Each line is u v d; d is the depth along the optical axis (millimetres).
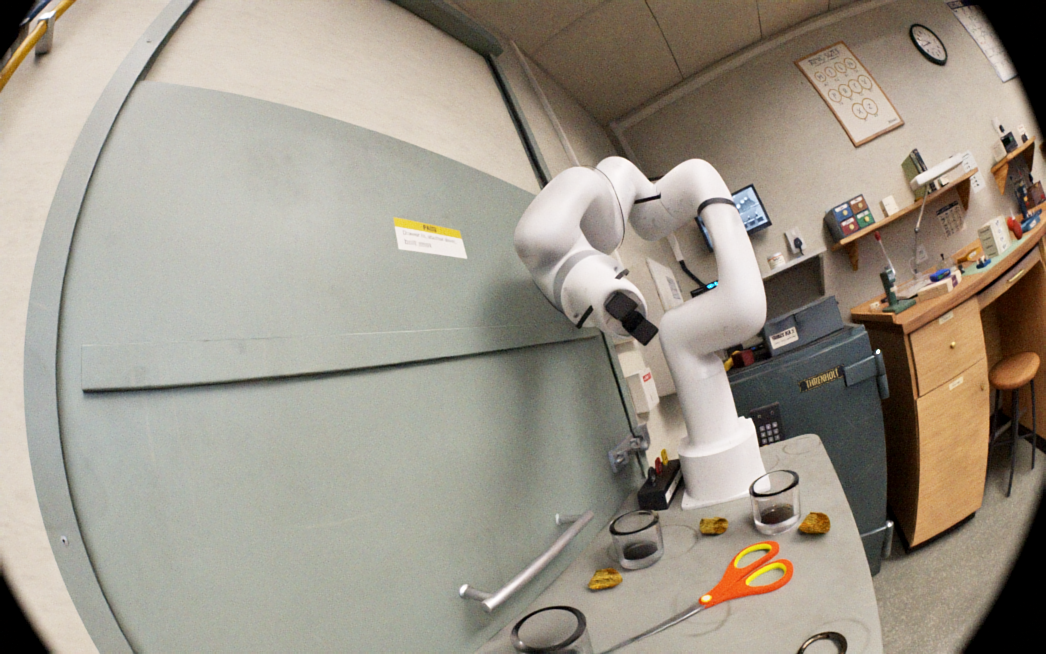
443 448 296
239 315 200
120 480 96
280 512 174
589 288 290
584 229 406
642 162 1723
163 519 110
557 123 1008
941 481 361
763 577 186
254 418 186
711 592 199
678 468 490
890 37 538
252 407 188
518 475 351
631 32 1154
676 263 1638
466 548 268
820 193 1110
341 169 313
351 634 162
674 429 857
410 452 270
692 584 230
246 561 140
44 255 70
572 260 332
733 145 1381
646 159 1706
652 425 736
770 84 1180
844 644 64
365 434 246
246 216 222
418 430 284
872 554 491
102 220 119
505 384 389
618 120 1793
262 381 200
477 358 371
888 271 710
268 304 220
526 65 1083
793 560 182
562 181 377
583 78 1423
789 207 1229
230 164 217
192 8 186
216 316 186
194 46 199
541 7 985
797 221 1209
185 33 186
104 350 109
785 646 101
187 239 178
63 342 84
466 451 314
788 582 161
